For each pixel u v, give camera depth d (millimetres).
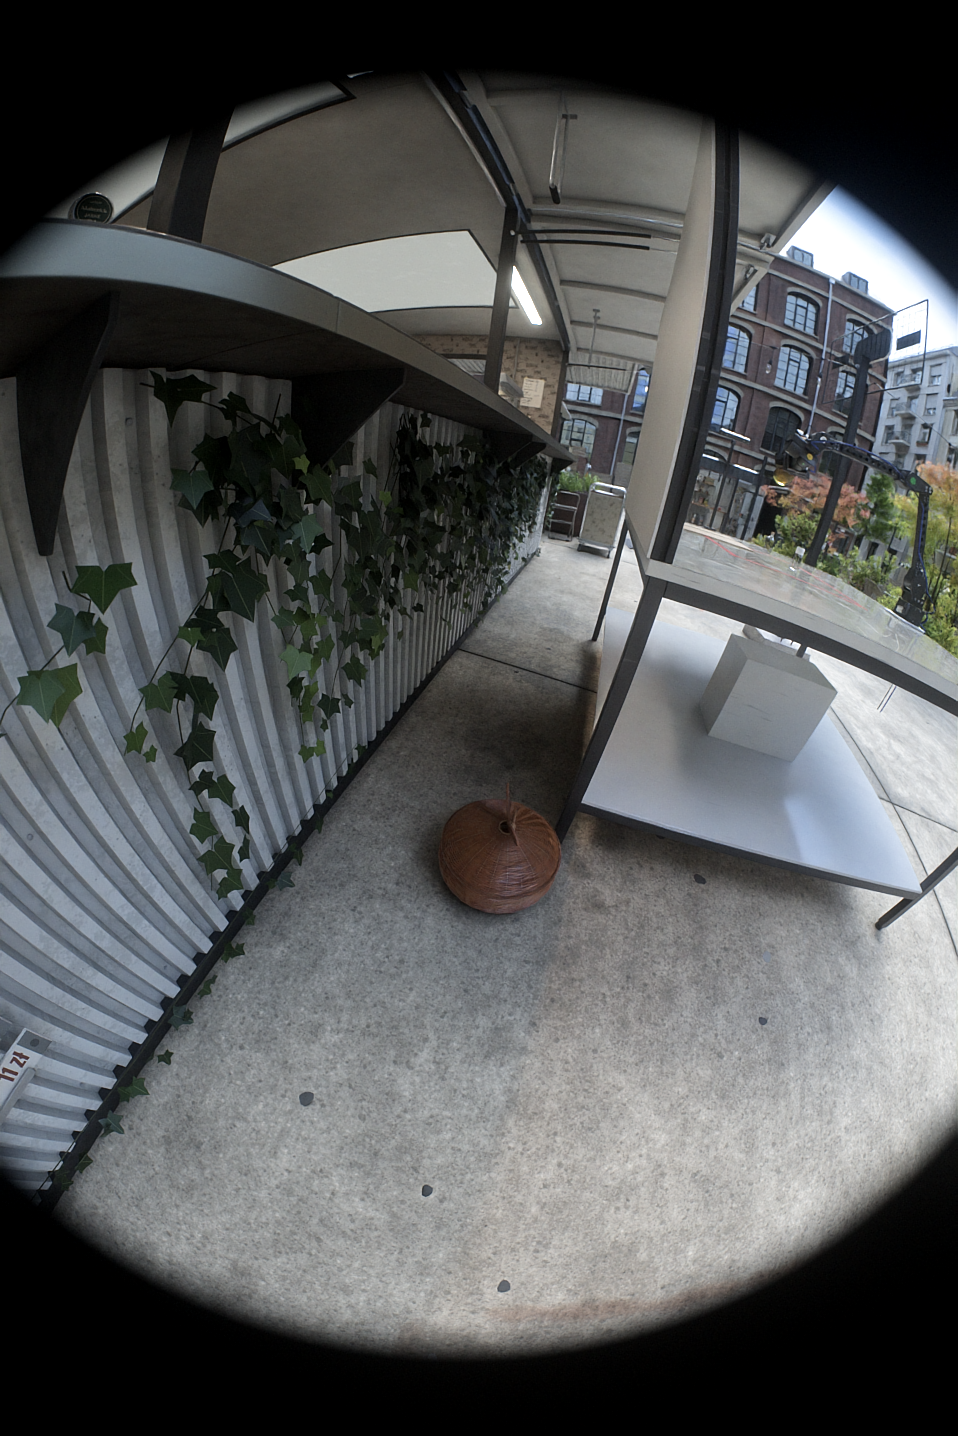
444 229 1205
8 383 148
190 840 607
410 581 1009
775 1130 430
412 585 1016
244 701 671
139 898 515
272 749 790
